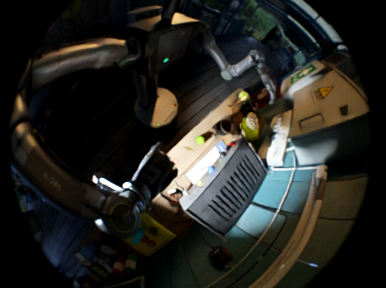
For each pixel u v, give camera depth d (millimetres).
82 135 1060
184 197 389
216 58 605
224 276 144
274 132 554
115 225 95
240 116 747
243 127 604
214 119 673
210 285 126
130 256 338
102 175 178
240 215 356
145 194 181
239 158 394
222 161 406
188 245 394
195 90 1692
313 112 206
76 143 1006
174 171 270
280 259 84
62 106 922
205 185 351
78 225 716
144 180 212
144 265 347
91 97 1166
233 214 349
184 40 419
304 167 247
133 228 116
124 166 1210
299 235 98
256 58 389
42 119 505
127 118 1316
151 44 290
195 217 318
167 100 1249
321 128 149
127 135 1285
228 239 300
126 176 1196
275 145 470
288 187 265
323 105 158
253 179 400
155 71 477
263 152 512
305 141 225
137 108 1130
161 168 250
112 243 315
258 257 150
